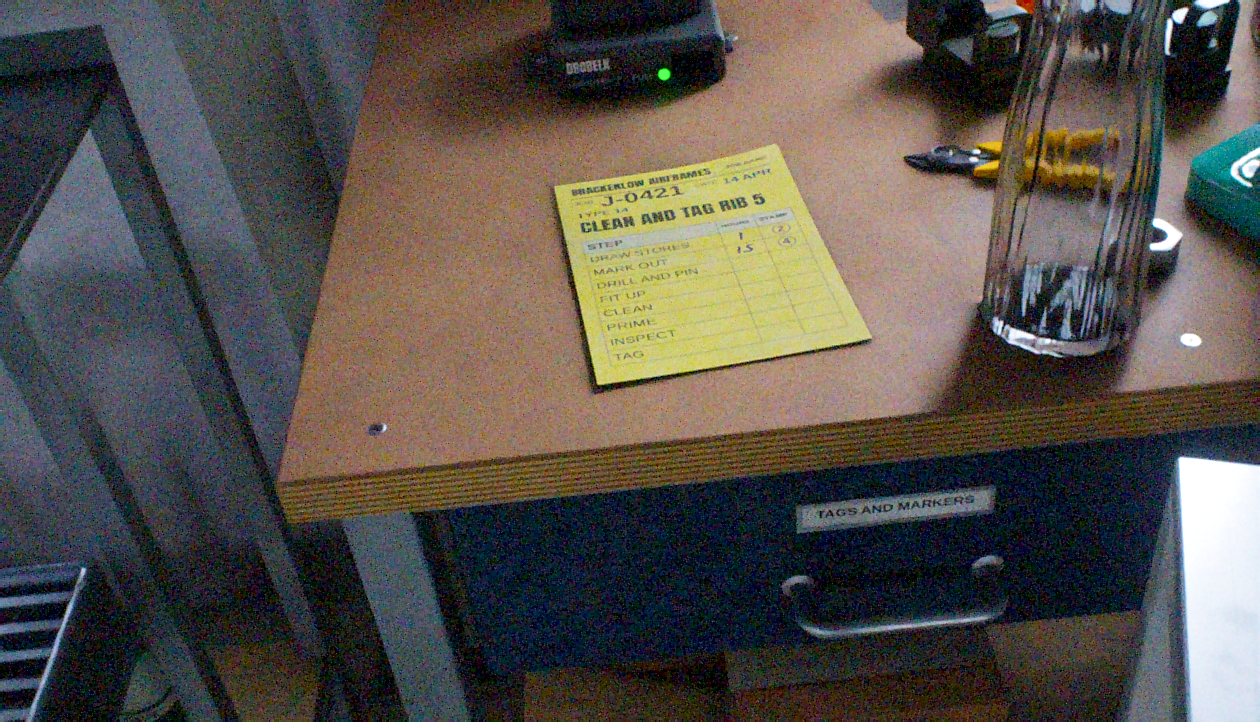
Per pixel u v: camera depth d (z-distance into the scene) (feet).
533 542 2.403
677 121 2.966
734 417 2.166
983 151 2.698
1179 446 2.312
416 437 2.214
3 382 5.066
